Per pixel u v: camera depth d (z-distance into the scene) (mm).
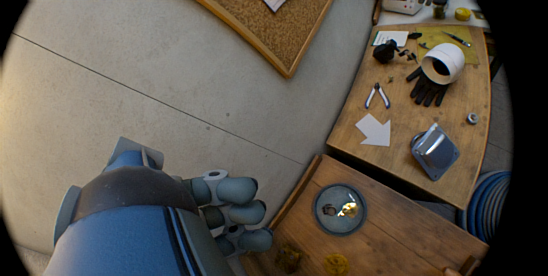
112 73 135
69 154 124
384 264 208
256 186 109
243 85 252
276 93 299
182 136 226
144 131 188
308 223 434
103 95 137
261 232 105
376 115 368
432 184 191
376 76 394
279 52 250
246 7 183
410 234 197
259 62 250
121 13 108
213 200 101
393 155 296
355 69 464
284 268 375
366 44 462
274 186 428
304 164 479
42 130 88
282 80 294
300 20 243
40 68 65
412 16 291
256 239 100
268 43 231
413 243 181
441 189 168
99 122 144
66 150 119
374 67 406
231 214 108
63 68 89
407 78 290
